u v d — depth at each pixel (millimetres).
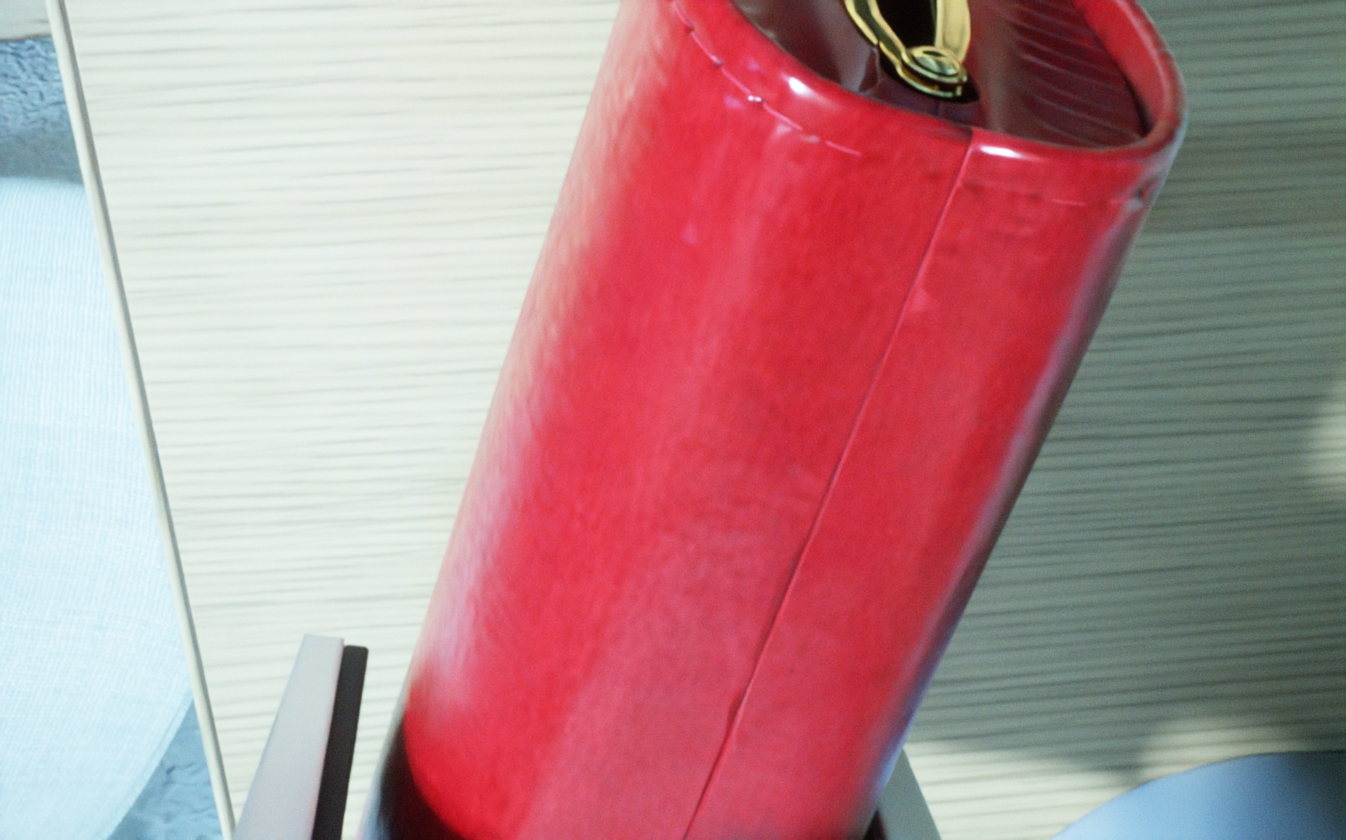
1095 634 260
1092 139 148
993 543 155
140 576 450
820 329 141
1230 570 256
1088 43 158
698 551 149
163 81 216
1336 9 222
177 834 493
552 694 156
